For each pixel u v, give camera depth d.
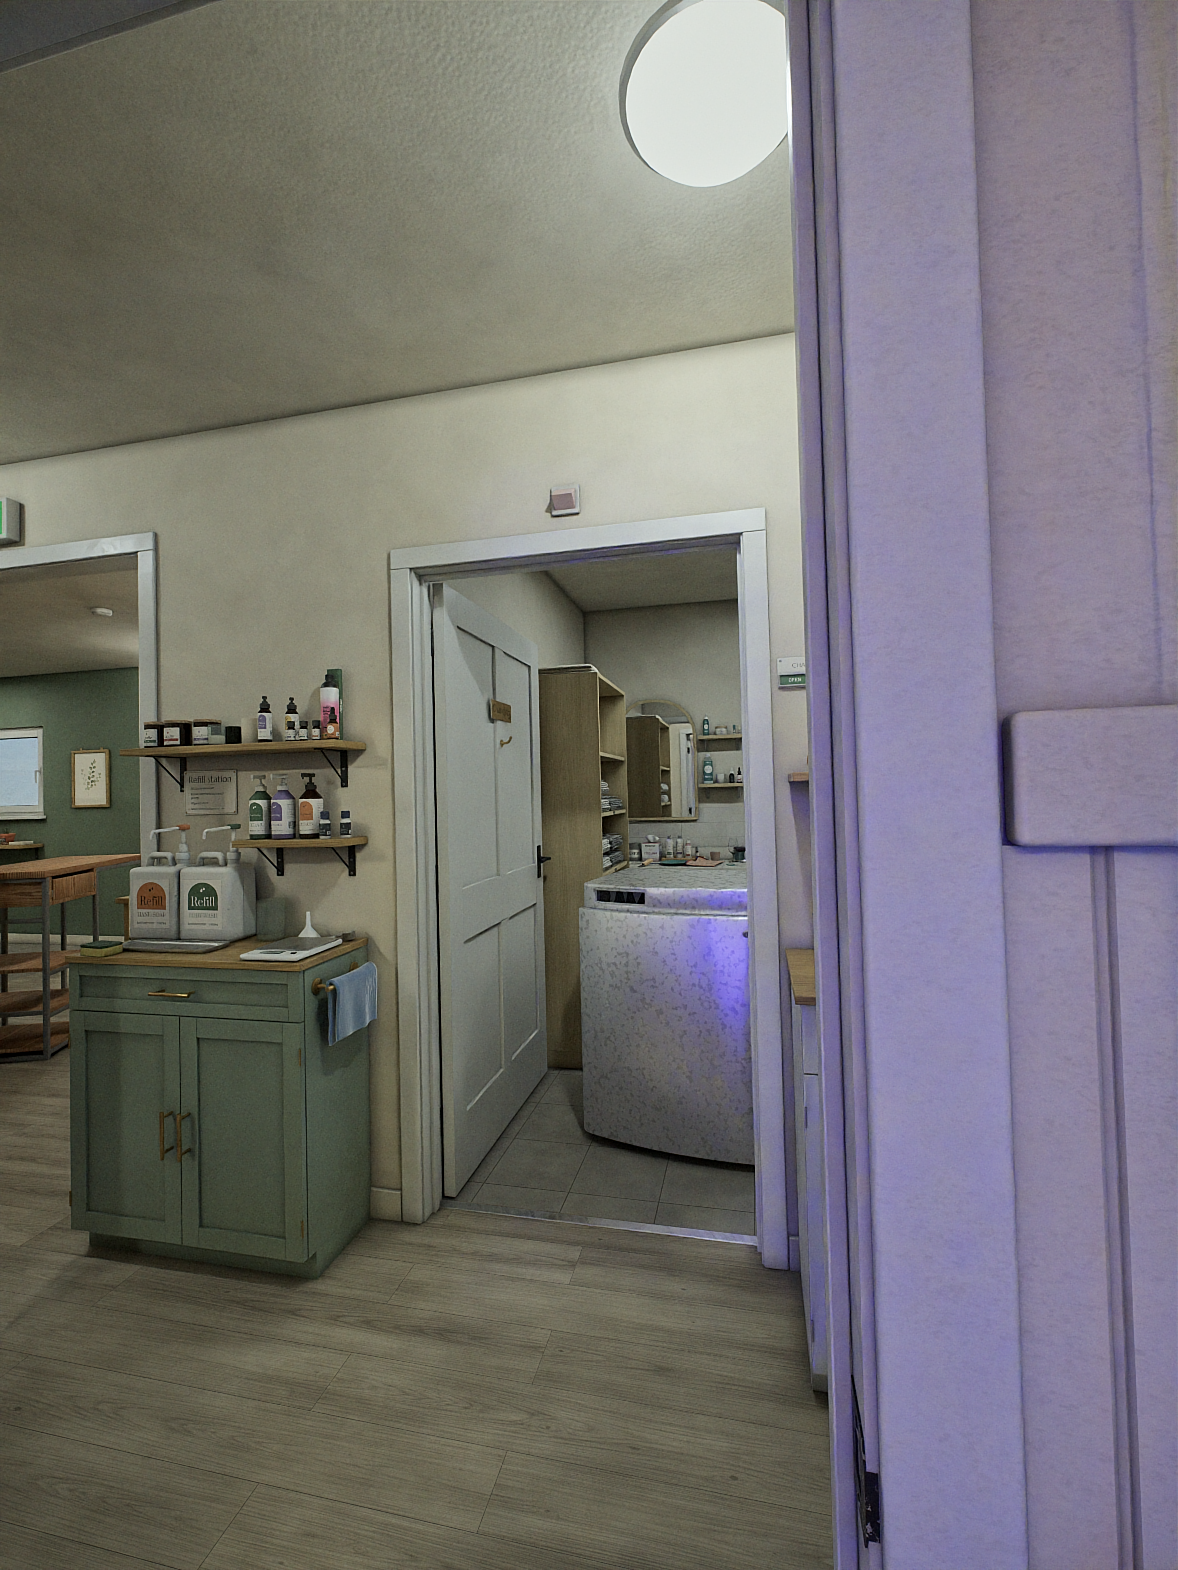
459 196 1.436
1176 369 0.325
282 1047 1.837
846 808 0.355
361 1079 2.087
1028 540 0.338
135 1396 1.504
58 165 1.344
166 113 1.248
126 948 2.020
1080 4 0.337
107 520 2.406
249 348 1.902
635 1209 2.132
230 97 1.223
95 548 2.399
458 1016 2.268
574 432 2.029
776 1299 1.742
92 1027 1.969
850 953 0.354
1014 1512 0.320
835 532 0.359
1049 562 0.336
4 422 2.238
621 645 4.714
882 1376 0.335
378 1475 1.316
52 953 3.868
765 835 1.874
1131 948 0.319
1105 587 0.330
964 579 0.332
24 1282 1.873
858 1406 0.372
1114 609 0.329
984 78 0.346
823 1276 1.424
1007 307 0.342
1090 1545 0.319
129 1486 1.306
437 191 1.423
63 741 6.464
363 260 1.601
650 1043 2.421
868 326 0.343
